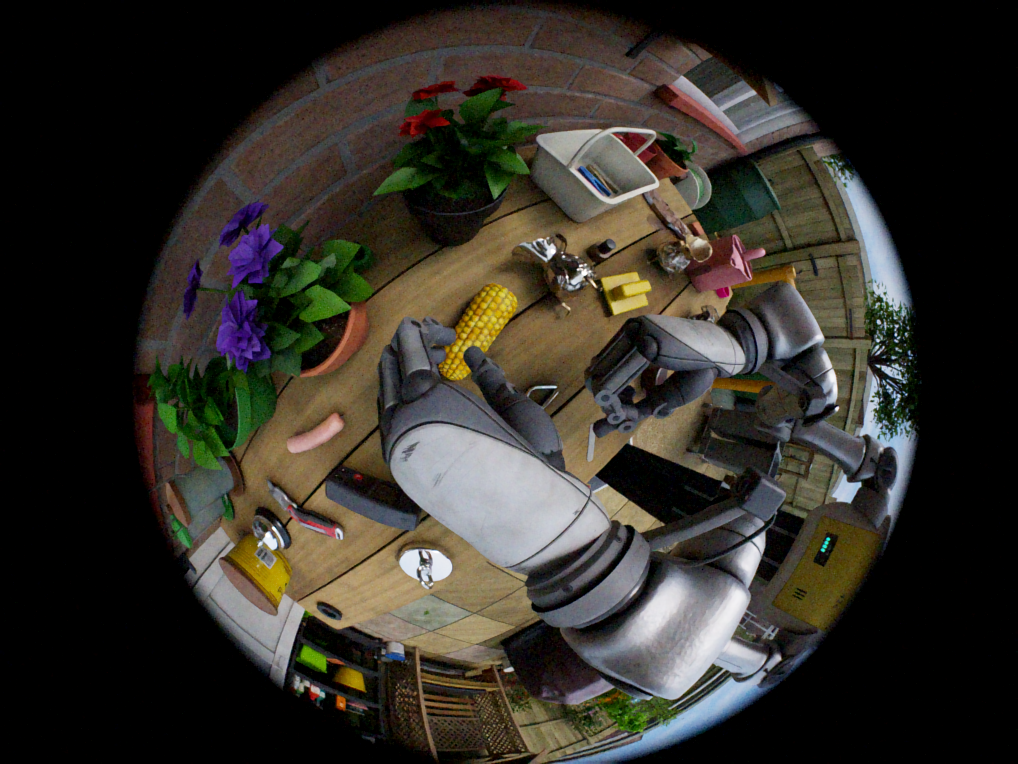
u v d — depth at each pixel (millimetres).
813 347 90
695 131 287
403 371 91
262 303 72
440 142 106
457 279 272
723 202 873
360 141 101
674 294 394
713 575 57
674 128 282
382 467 259
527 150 277
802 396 91
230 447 105
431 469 79
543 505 77
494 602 1325
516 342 303
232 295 57
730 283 335
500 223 281
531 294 304
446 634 1207
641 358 148
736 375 1840
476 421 82
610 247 287
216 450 71
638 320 165
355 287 152
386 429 89
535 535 75
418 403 81
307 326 108
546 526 76
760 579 1864
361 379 245
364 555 249
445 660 1215
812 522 137
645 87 114
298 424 215
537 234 299
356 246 124
